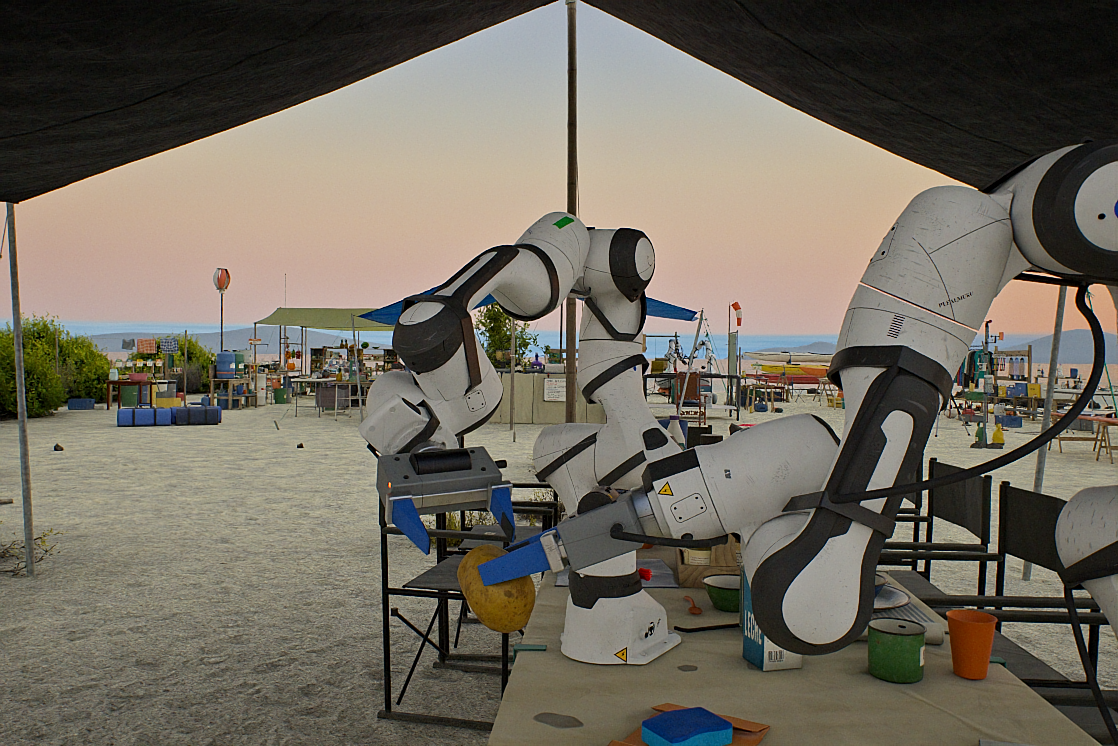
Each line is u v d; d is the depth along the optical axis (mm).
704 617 1735
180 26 2734
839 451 754
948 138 3535
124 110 3283
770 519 839
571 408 5021
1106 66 2411
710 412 20317
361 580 4832
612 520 804
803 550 741
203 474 8959
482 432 14273
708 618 1729
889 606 1799
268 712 3041
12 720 2949
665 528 835
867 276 797
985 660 1406
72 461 9884
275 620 4089
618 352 1481
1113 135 2876
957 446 12883
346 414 18153
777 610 742
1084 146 695
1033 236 732
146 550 5499
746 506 815
